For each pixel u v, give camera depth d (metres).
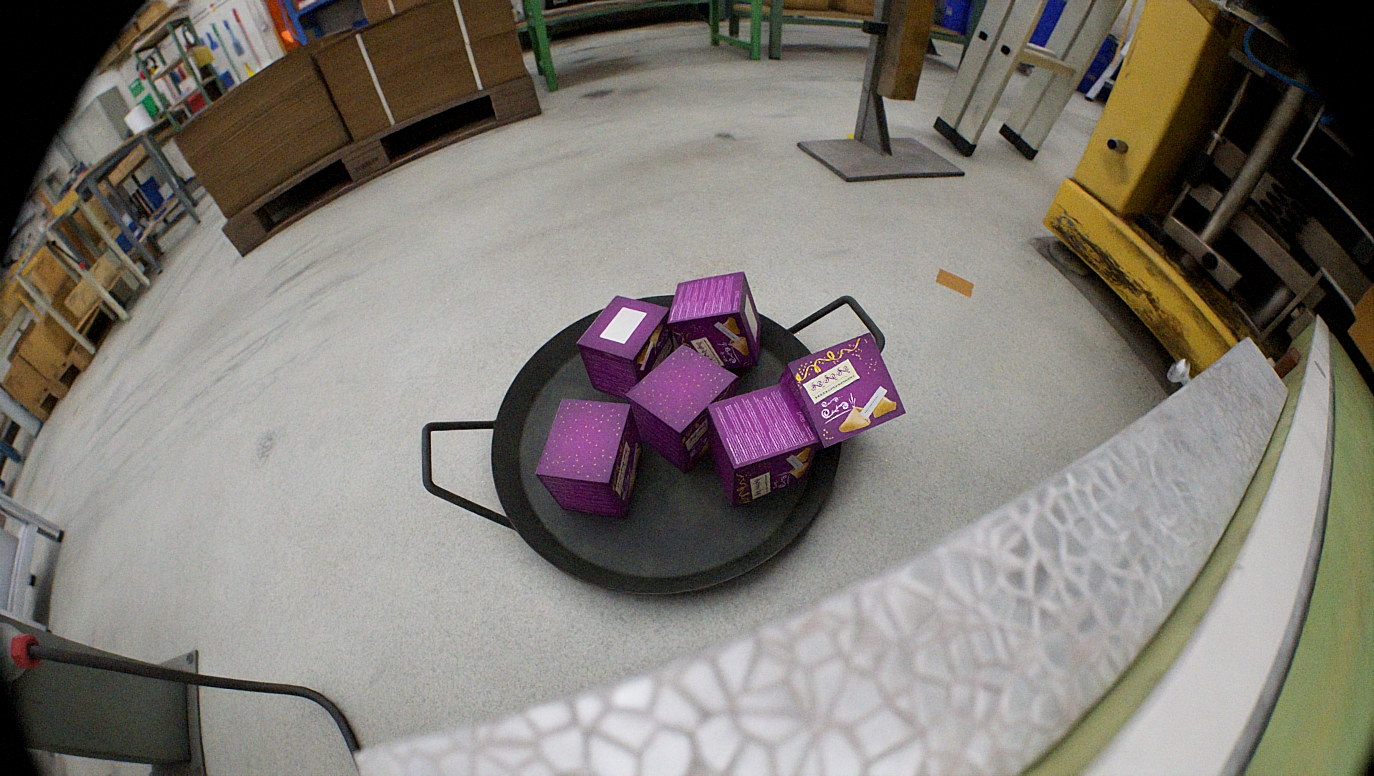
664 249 0.681
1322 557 0.052
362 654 0.395
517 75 0.984
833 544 0.444
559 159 0.902
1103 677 0.060
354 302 0.692
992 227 0.733
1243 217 0.324
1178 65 0.248
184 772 0.281
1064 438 0.493
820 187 0.782
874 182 0.801
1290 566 0.053
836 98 1.112
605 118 1.037
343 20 1.458
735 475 0.399
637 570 0.437
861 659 0.064
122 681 0.233
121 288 1.008
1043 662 0.062
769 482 0.440
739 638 0.070
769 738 0.058
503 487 0.458
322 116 0.796
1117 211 0.509
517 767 0.054
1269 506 0.062
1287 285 0.290
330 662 0.388
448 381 0.569
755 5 1.163
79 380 0.887
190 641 0.381
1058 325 0.597
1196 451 0.088
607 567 0.439
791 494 0.470
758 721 0.059
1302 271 0.252
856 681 0.062
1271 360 0.176
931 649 0.064
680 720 0.059
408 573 0.440
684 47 1.578
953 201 0.777
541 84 1.357
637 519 0.462
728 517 0.460
